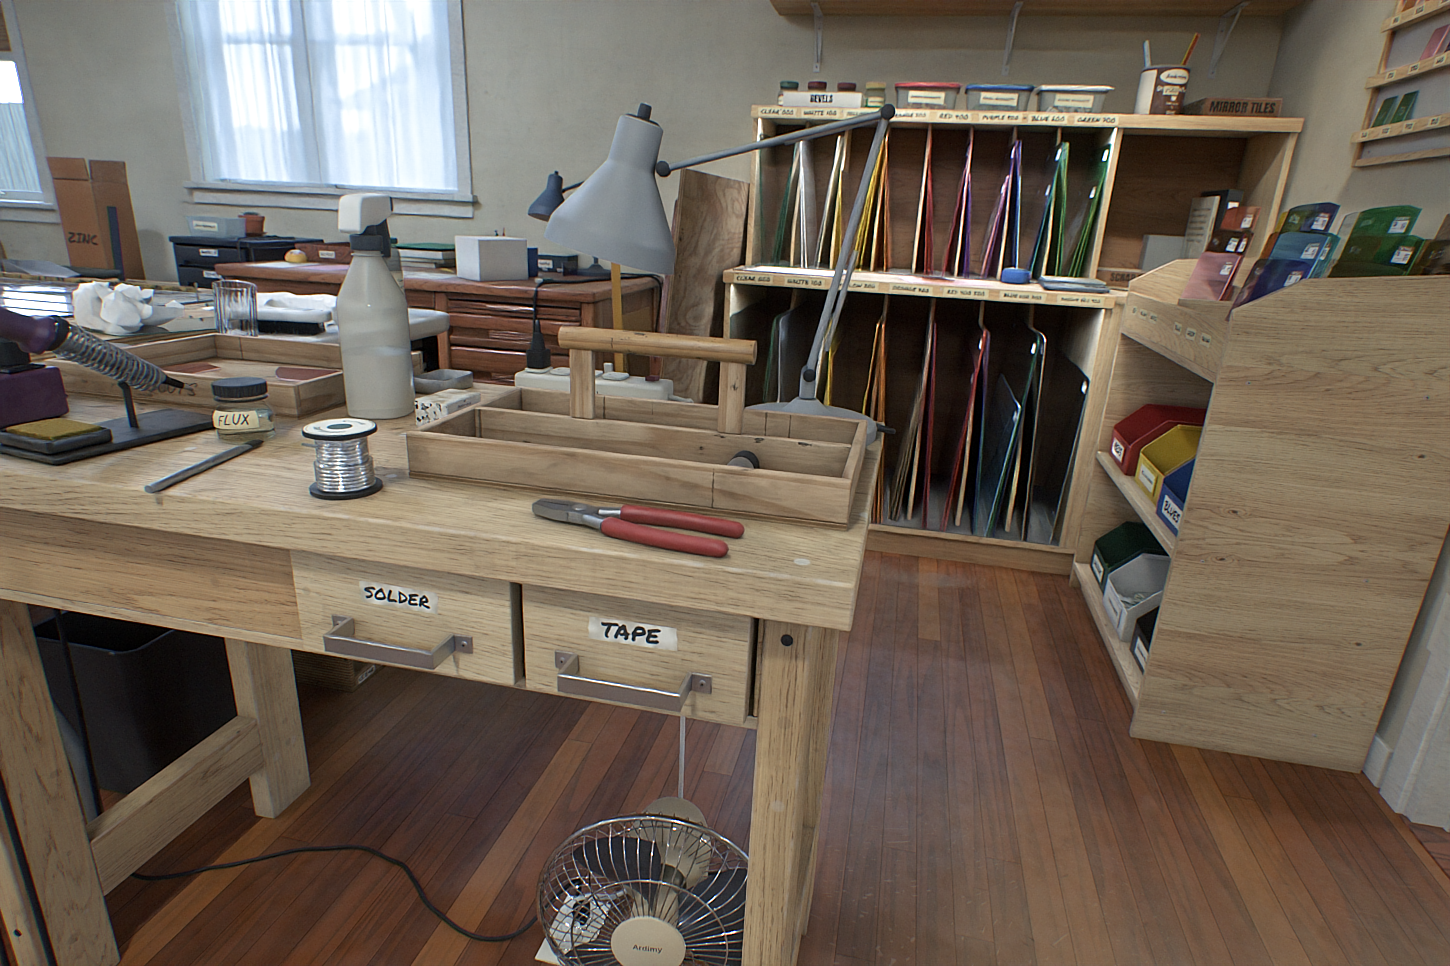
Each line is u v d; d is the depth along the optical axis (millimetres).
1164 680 1643
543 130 3015
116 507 693
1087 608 2264
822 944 1177
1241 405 1456
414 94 3129
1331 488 1466
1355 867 1372
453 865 1284
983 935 1205
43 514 760
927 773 1553
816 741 1081
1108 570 2142
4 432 737
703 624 621
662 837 913
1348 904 1295
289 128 3268
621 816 853
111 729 1343
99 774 1392
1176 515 1644
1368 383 1401
